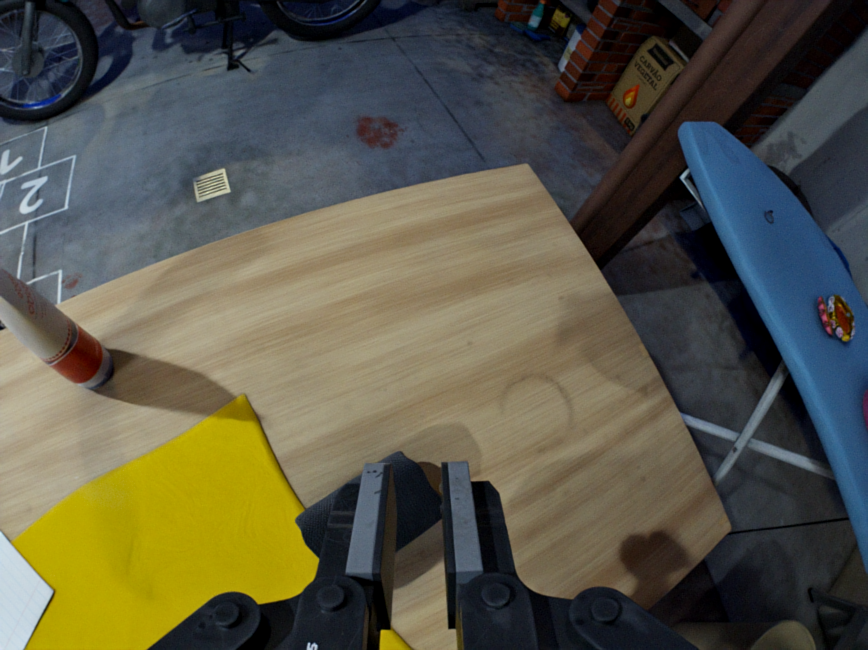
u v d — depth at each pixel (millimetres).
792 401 1530
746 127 1348
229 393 302
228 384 304
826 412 394
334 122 1511
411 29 1895
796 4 416
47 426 253
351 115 1543
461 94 1735
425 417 330
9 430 241
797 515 1321
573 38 1848
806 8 405
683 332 1498
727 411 1415
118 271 1112
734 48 555
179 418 286
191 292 323
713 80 625
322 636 58
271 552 266
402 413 327
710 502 355
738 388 1470
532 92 1866
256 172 1350
